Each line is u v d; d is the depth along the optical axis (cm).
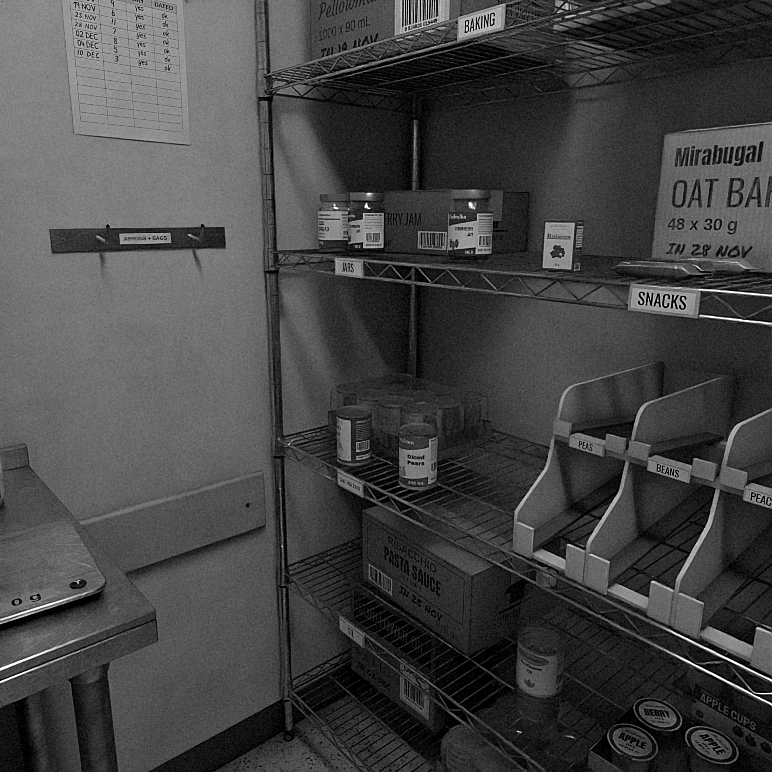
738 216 92.9
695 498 109.1
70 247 119.0
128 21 118.3
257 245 143.7
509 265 106.6
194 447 143.2
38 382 120.3
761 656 75.4
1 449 116.6
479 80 138.2
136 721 147.1
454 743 136.8
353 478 130.3
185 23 125.0
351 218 125.0
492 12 88.1
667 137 99.3
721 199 94.3
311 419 162.6
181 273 133.8
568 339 141.9
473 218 107.0
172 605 147.3
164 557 141.2
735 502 89.1
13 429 119.1
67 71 113.8
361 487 128.6
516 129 143.6
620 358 133.2
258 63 133.1
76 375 124.3
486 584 128.2
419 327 177.2
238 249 141.0
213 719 160.8
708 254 96.9
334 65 115.7
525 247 141.6
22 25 108.4
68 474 126.9
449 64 123.2
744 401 113.0
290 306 152.3
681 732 110.7
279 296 149.8
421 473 123.8
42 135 113.2
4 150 110.0
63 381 123.0
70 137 116.0
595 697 151.7
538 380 149.7
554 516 107.6
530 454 151.9
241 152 137.2
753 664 76.3
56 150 115.0
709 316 73.2
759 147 89.5
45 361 120.3
